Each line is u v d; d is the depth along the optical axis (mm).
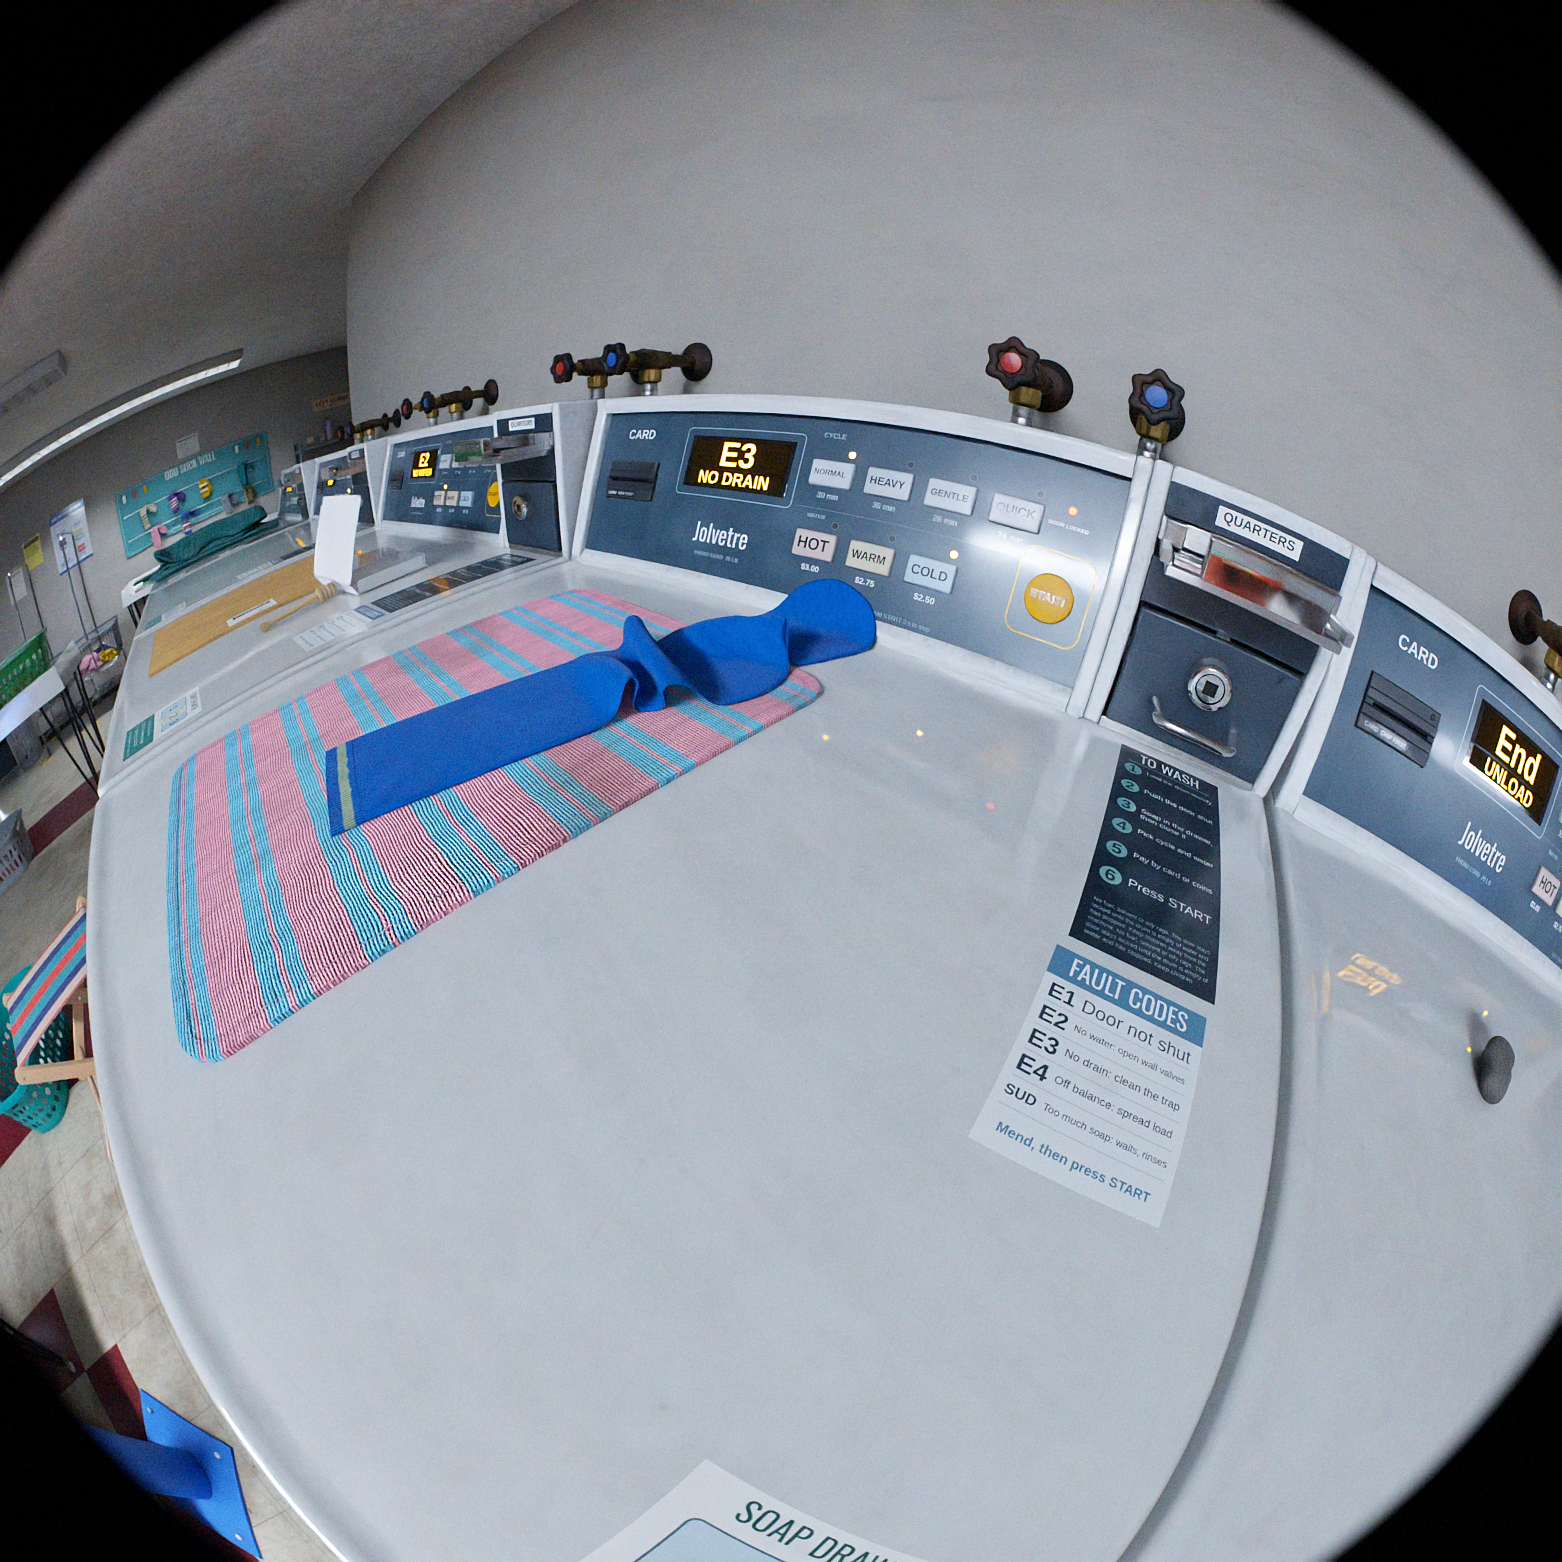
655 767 283
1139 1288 104
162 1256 63
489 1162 133
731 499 465
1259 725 278
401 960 185
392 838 230
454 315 984
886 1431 81
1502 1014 136
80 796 1693
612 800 261
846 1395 90
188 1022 135
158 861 198
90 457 1623
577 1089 157
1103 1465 60
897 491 386
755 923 215
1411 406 246
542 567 566
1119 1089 159
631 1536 51
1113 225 355
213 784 250
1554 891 135
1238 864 249
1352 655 242
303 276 1422
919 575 395
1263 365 355
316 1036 152
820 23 274
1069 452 308
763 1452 77
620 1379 90
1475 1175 77
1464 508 252
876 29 261
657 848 243
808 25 282
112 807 224
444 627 436
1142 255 361
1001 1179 139
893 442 380
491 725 303
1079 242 393
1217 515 240
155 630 541
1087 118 262
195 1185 92
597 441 520
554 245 744
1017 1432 76
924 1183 139
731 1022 181
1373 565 209
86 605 2209
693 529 494
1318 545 207
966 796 283
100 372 827
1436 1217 75
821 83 366
